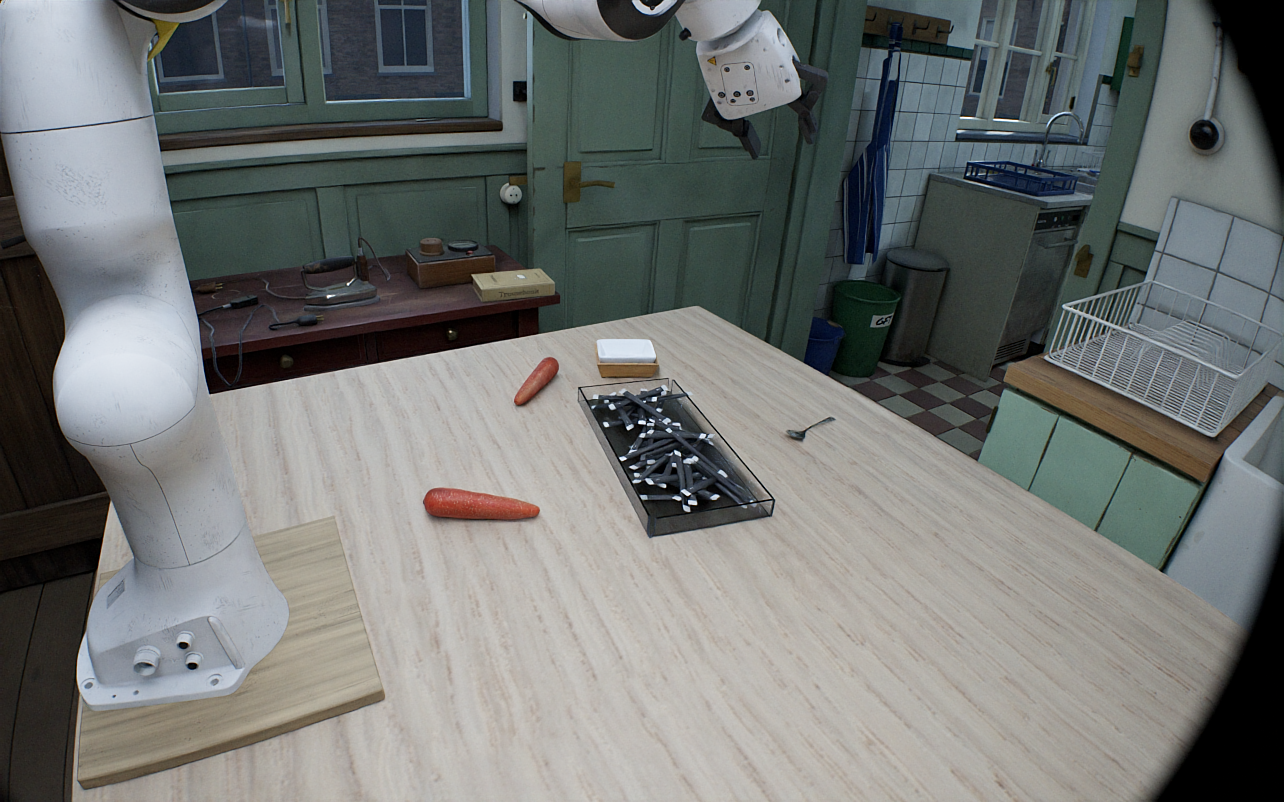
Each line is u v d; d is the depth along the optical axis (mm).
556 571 783
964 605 735
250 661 613
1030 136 3296
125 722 544
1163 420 960
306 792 521
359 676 617
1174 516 908
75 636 1494
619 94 1838
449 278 1729
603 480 953
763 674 653
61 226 410
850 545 835
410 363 1289
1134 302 1382
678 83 1893
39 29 359
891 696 624
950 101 2892
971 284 2937
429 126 1891
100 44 388
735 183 2133
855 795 530
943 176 2958
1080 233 2854
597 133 1860
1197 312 1234
